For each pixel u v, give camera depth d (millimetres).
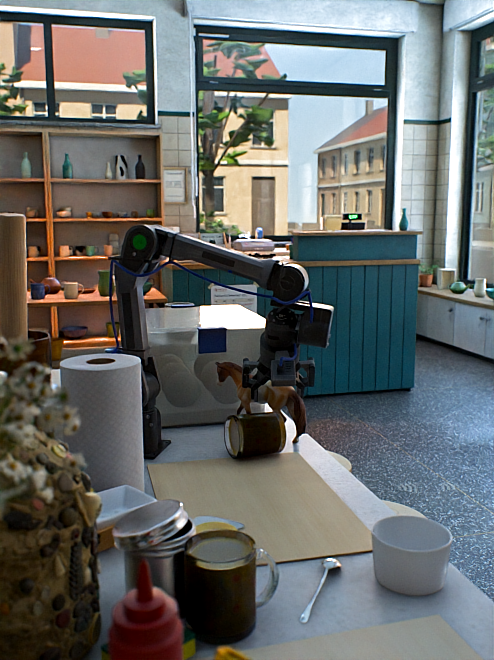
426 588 829
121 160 6203
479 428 3995
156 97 6352
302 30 6689
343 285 4554
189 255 1229
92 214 6244
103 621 781
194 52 6493
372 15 6624
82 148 6215
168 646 491
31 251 6035
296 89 6808
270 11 6372
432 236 7257
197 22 6400
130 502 1026
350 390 4691
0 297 1324
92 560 704
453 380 5143
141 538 753
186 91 6377
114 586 854
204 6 6216
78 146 6203
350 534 982
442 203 7065
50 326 6394
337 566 875
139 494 1019
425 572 822
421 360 5845
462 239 7042
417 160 7075
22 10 6008
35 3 5937
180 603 777
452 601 819
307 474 1208
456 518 2818
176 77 6335
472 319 5852
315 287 4506
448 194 6952
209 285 4321
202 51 6511
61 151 6173
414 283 4685
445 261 7064
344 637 743
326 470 1238
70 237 6312
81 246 6249
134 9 6149
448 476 3268
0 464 406
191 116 6312
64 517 650
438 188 7128
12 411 476
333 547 944
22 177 5934
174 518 769
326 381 4635
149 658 485
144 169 6184
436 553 820
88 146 6225
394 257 4618
